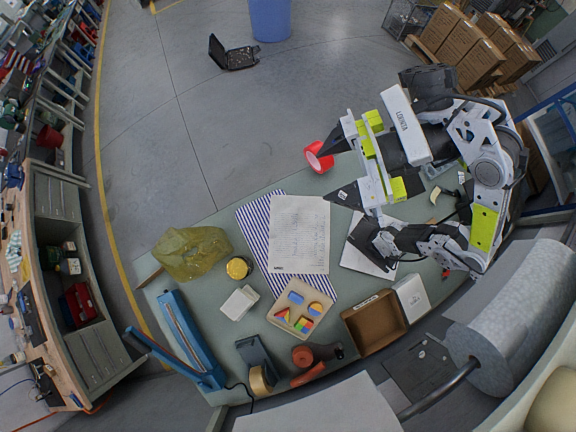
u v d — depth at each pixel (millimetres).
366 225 705
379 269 701
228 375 668
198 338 647
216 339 684
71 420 640
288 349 683
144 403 862
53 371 594
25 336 609
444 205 736
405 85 197
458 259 281
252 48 1684
